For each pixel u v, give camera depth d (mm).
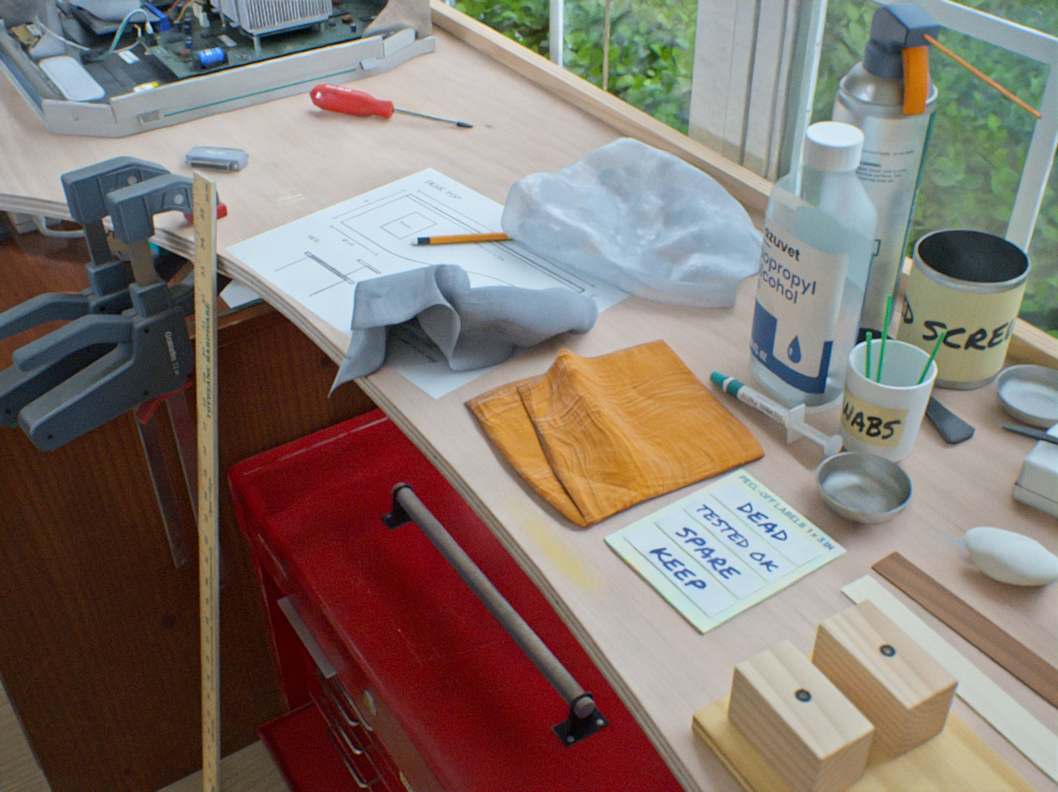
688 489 717
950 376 786
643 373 800
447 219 995
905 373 739
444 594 1101
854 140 681
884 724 543
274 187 1048
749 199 1003
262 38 1260
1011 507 700
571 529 690
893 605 637
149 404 1052
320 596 1105
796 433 750
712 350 835
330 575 1123
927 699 528
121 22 1292
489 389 802
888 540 679
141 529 1283
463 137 1127
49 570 1243
